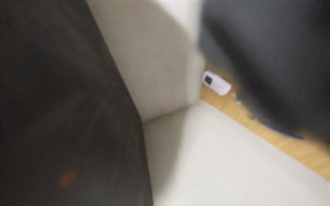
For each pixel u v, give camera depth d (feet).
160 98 1.431
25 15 0.191
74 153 0.196
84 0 0.611
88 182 0.206
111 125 0.402
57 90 0.206
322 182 0.706
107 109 0.415
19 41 0.165
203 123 1.378
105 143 0.316
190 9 0.945
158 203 0.709
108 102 0.451
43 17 0.235
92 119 0.291
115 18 0.755
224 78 1.165
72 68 0.278
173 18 0.925
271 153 0.921
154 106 1.470
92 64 0.417
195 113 1.605
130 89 1.144
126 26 0.810
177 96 1.567
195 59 1.308
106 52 0.721
